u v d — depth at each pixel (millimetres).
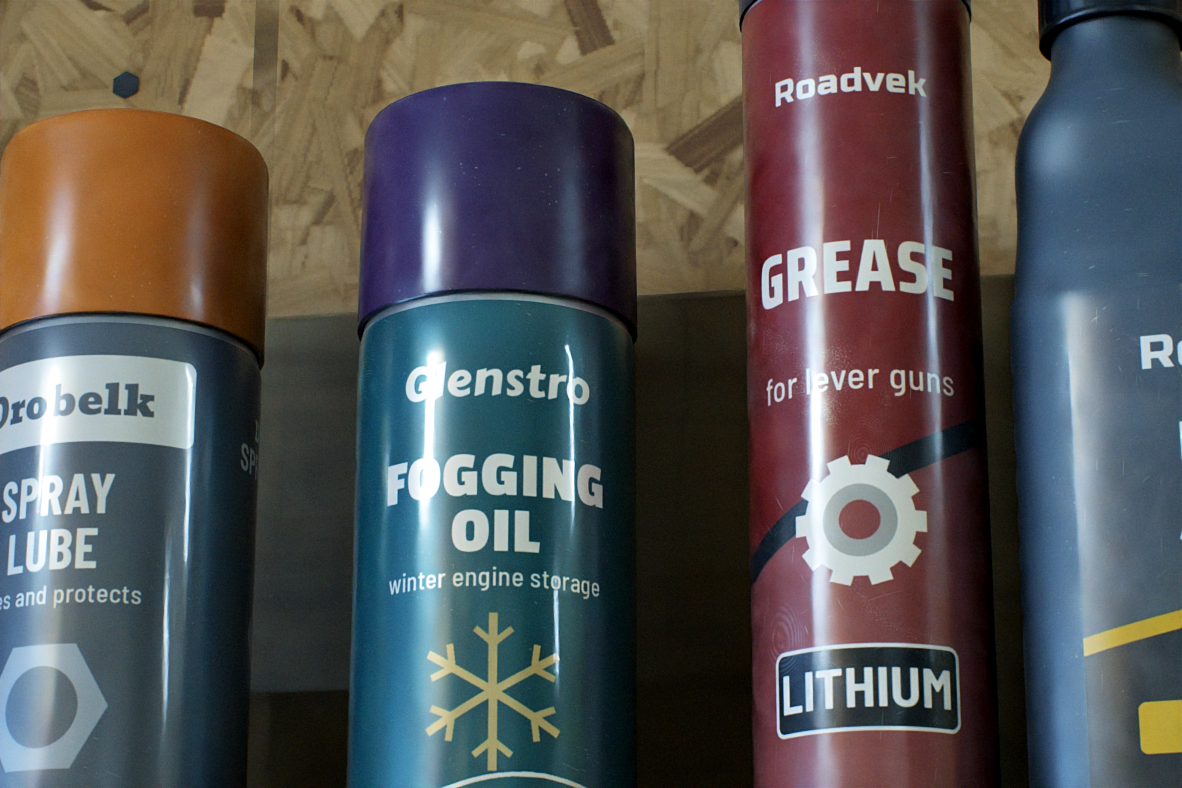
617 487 646
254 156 692
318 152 807
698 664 713
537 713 616
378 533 639
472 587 623
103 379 653
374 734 625
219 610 652
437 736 615
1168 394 613
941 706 608
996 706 624
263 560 741
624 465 651
